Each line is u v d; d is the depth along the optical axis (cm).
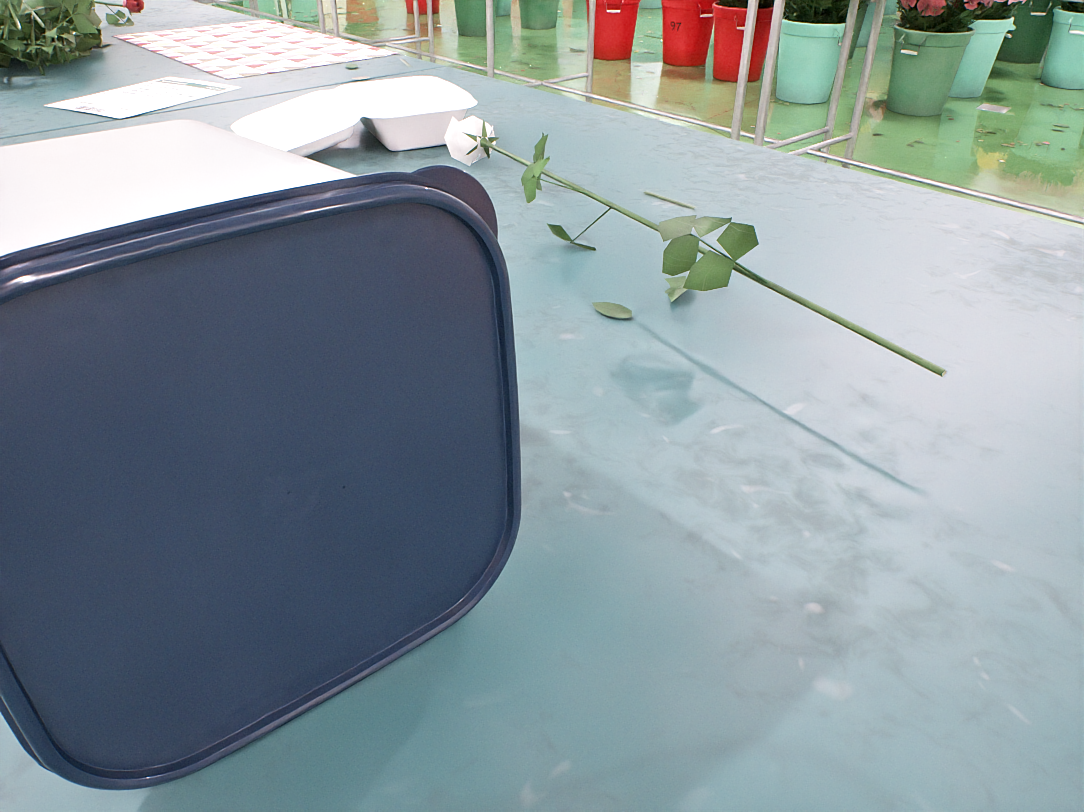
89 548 23.8
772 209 78.6
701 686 32.7
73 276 20.4
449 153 93.3
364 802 28.5
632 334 57.3
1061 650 34.3
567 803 28.5
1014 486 43.4
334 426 27.5
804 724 31.2
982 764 29.9
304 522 28.2
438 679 32.9
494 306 30.0
